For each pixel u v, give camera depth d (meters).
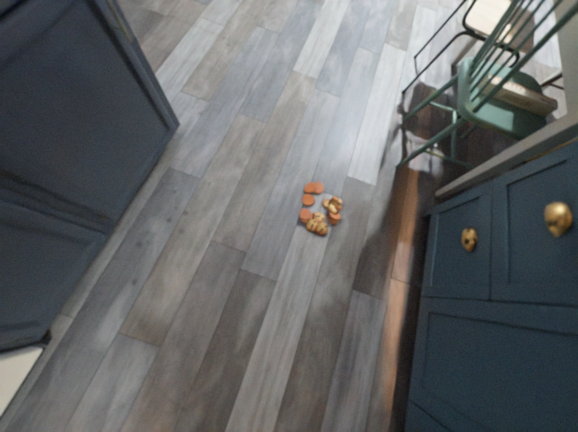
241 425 0.861
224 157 1.207
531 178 0.717
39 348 0.758
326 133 1.348
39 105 0.540
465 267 0.841
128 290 0.951
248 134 1.272
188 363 0.899
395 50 1.674
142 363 0.880
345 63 1.558
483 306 0.714
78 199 0.712
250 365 0.926
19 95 0.499
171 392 0.863
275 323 0.988
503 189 0.792
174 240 1.039
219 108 1.300
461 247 0.893
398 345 1.028
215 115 1.282
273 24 1.582
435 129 1.479
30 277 0.662
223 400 0.878
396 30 1.749
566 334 0.512
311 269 1.083
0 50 0.442
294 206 1.173
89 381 0.841
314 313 1.022
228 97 1.333
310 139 1.319
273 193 1.180
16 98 0.496
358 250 1.145
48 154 0.595
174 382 0.874
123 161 0.843
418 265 1.164
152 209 1.070
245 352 0.938
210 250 1.047
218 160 1.197
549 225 0.594
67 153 0.640
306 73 1.478
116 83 0.708
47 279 0.716
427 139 1.442
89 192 0.750
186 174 1.147
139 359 0.882
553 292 0.555
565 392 0.482
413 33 1.766
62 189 0.652
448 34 1.824
